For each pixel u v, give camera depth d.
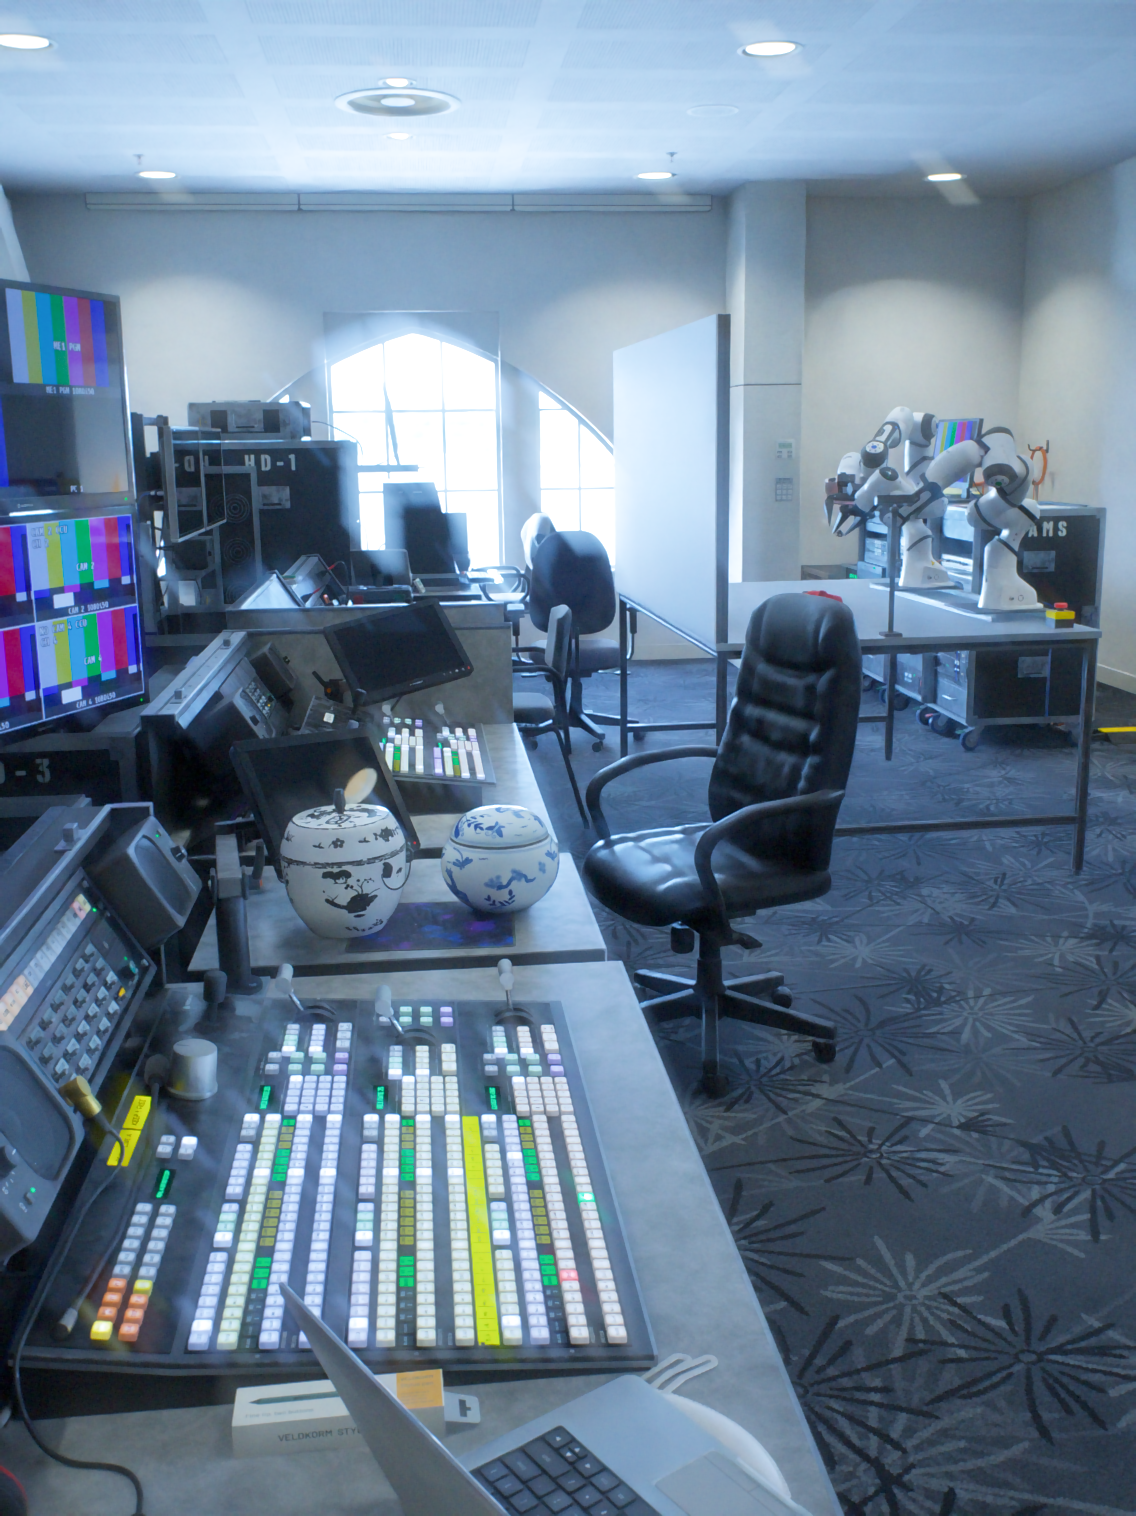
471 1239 1.310
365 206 9.049
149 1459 1.074
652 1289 1.279
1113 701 8.138
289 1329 1.168
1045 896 4.739
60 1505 1.029
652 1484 1.021
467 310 9.334
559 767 6.698
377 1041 1.735
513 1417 1.115
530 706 5.618
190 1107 1.530
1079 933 4.385
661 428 5.271
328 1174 1.405
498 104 6.693
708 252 9.423
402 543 7.135
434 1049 1.722
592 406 9.543
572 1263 1.275
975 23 5.479
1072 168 8.527
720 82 6.336
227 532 6.307
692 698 8.417
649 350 5.431
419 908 2.327
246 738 2.833
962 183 8.986
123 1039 1.747
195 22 5.323
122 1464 1.069
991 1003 3.857
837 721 3.310
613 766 3.703
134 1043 1.740
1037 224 9.453
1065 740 7.128
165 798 2.742
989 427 9.860
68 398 2.586
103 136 7.265
